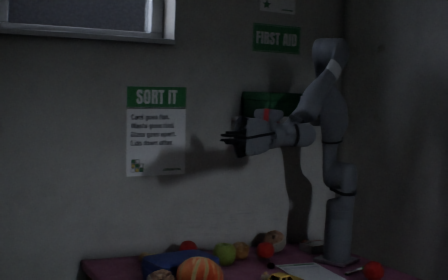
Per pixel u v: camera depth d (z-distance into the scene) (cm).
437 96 203.2
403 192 217.2
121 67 208.0
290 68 237.0
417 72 211.2
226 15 223.3
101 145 207.3
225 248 207.6
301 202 244.6
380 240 227.5
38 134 197.8
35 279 201.3
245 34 227.3
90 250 208.8
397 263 219.5
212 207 227.6
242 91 228.8
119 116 209.2
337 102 207.0
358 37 238.5
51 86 198.3
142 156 214.0
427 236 207.0
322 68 207.3
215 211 228.3
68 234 205.0
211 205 227.4
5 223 195.6
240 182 231.8
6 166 194.3
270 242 225.4
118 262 206.5
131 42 208.7
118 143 209.9
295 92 238.9
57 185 202.0
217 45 222.8
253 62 229.8
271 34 231.9
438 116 202.9
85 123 204.3
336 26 244.7
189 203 223.4
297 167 242.3
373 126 231.2
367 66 234.0
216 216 228.7
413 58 212.8
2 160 193.6
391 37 222.4
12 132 194.2
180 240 223.1
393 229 221.5
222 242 230.7
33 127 197.0
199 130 222.6
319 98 195.1
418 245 210.6
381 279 199.0
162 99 215.4
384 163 225.9
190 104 220.2
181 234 223.1
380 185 227.7
